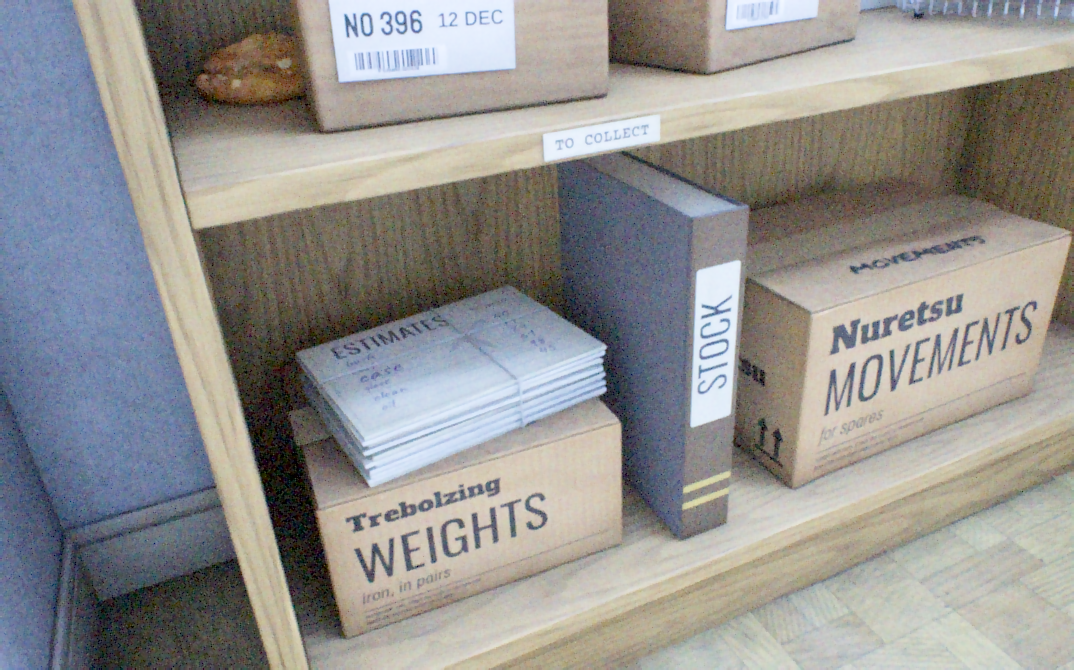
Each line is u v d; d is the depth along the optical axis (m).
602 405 0.595
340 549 0.530
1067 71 0.838
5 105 0.568
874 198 0.811
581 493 0.592
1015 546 0.744
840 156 0.894
